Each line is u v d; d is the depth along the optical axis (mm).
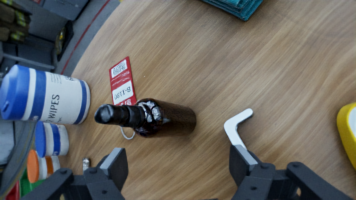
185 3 309
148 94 323
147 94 324
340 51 180
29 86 256
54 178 72
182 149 282
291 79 218
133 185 321
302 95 208
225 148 252
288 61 221
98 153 375
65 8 2026
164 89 308
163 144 298
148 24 345
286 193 83
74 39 2256
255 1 236
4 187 3787
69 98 348
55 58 2606
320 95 194
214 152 258
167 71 310
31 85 259
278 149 217
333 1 189
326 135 184
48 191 61
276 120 223
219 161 253
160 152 300
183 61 297
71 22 2506
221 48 269
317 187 60
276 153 218
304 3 206
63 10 2028
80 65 454
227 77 261
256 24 246
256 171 88
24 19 1759
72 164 436
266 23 238
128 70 351
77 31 2257
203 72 279
